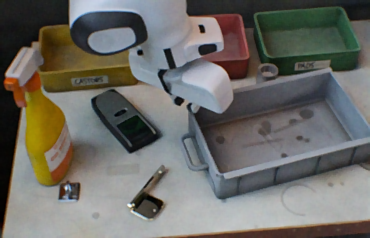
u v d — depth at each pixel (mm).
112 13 822
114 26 823
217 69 943
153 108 1176
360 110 1061
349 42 1260
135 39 851
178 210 1008
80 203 1021
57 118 993
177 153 1095
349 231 1009
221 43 916
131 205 994
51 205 1019
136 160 1085
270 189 1035
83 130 1138
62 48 1302
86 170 1070
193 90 970
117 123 1112
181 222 991
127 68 1184
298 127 1131
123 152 1098
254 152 1090
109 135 1128
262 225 985
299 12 1296
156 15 835
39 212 1009
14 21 1316
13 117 1547
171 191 1035
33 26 1331
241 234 984
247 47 1209
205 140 1112
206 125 1137
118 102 1150
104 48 856
